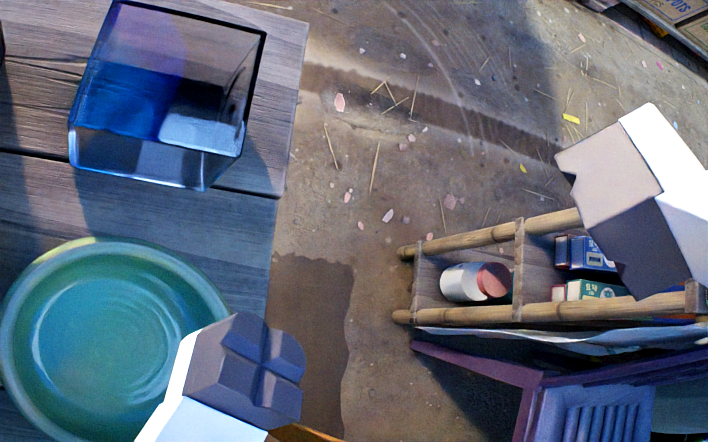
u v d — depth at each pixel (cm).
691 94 216.4
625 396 98.0
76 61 29.1
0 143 26.4
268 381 8.8
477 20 158.3
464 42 153.5
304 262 118.9
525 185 152.0
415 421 123.1
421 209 134.8
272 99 34.3
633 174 5.3
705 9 172.8
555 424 88.4
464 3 157.4
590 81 177.9
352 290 122.8
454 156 142.6
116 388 26.2
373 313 123.9
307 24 36.5
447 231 137.0
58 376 25.0
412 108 139.5
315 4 133.6
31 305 24.7
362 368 120.1
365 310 123.2
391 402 121.5
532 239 92.7
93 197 28.4
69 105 28.6
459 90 148.3
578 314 77.4
